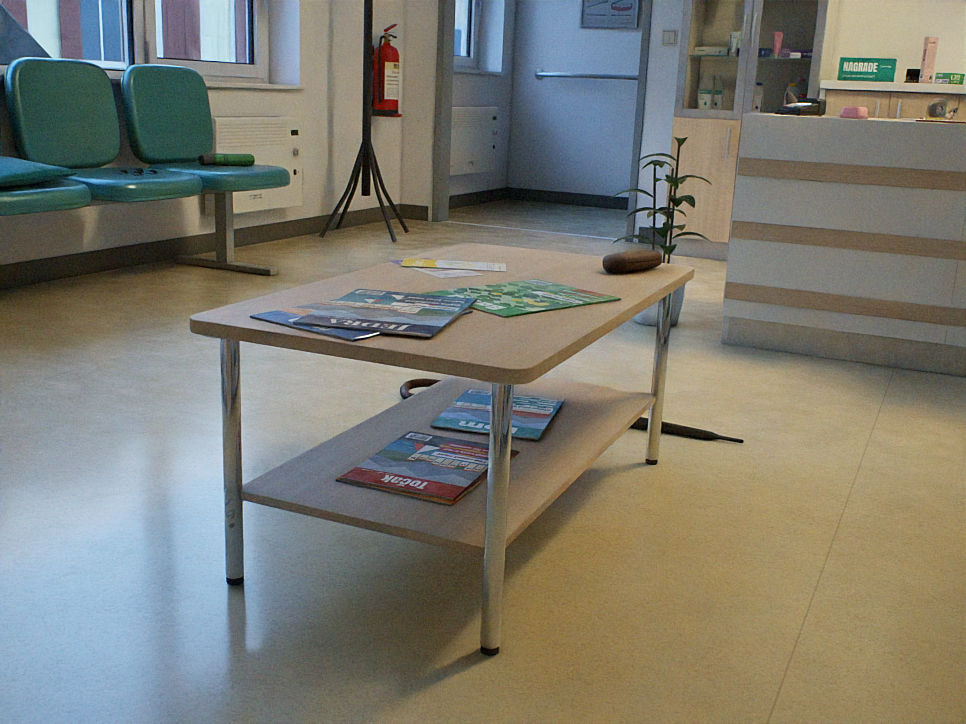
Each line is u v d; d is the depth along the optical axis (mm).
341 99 5619
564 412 2085
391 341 1434
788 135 3184
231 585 1648
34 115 3637
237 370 1562
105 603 1574
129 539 1795
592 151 7433
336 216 5734
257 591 1632
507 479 1411
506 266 2094
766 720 1349
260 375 2832
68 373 2772
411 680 1405
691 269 2157
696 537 1905
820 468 2297
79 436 2294
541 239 5721
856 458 2373
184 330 3301
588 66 7312
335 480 1674
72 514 1887
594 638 1535
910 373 3160
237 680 1387
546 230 6108
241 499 1617
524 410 2060
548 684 1410
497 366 1328
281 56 5268
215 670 1408
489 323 1572
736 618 1613
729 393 2857
